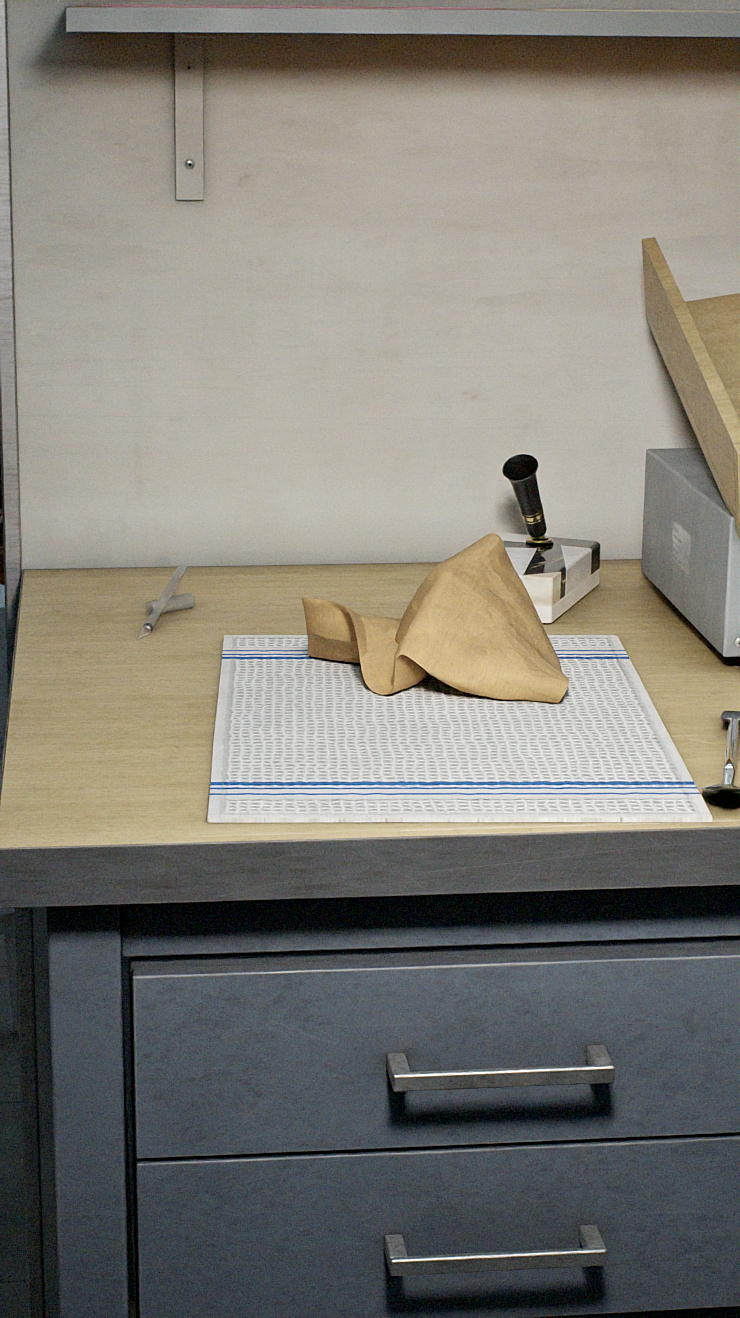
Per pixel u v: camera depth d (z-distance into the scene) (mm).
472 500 2140
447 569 1769
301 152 2042
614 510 2156
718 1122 1553
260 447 2106
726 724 1675
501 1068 1490
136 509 2108
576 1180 1553
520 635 1759
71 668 1799
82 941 1472
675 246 2099
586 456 2140
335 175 2051
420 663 1695
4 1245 2715
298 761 1576
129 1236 2295
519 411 2123
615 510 2157
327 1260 1549
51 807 1492
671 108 2067
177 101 2013
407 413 2112
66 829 1453
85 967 1477
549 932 1513
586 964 1513
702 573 1854
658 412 2137
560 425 2130
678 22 1798
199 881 1438
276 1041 1504
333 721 1663
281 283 2070
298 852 1440
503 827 1463
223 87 2021
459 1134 1535
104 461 2094
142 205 2039
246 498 2117
